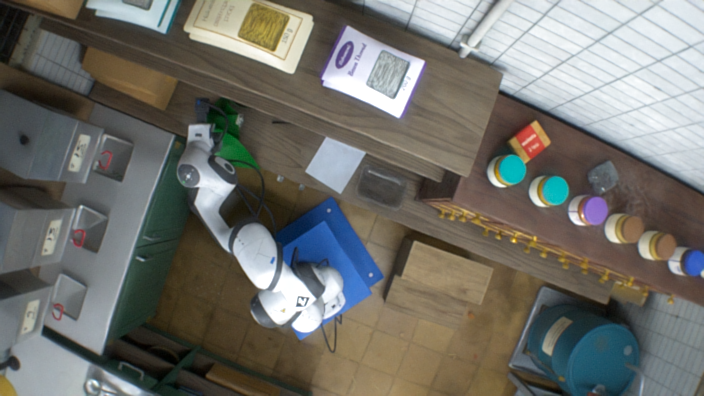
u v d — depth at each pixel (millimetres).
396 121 1142
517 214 1295
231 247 1493
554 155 1299
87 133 1661
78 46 1801
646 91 911
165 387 2074
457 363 2795
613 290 2362
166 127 2005
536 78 1130
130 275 2100
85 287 1993
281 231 2801
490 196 1296
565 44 897
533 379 2791
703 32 619
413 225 1995
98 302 2008
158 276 2534
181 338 2799
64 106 1796
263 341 2799
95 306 2007
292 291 1461
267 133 2004
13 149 1362
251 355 2797
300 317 1530
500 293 2804
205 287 2806
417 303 2583
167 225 2395
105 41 1470
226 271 2808
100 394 1921
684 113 909
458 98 1143
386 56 1058
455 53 1146
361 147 1461
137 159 2022
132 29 1148
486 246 1993
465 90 1144
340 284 1804
